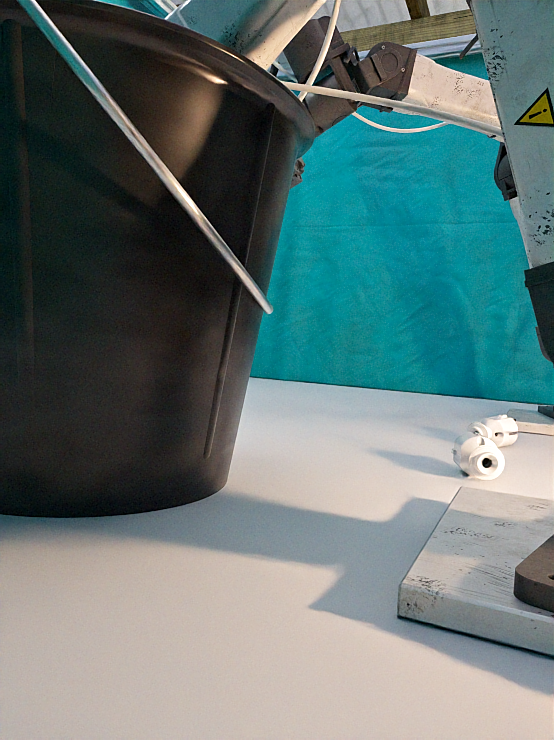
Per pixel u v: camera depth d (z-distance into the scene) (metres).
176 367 0.357
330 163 1.483
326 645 0.222
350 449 0.622
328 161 1.485
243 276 0.358
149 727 0.172
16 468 0.342
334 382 1.486
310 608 0.252
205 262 0.353
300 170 0.862
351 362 1.473
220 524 0.353
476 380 1.359
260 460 0.540
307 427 0.756
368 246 1.447
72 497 0.347
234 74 0.333
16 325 0.324
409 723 0.181
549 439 0.784
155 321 0.342
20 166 0.305
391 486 0.473
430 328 1.388
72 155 0.308
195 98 0.325
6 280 0.320
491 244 1.336
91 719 0.174
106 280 0.325
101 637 0.219
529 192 0.298
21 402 0.332
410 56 0.777
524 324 1.306
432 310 1.385
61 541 0.312
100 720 0.174
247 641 0.222
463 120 0.416
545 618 0.225
